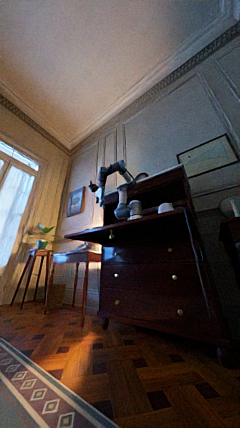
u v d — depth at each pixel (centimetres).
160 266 102.1
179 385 59.3
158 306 93.9
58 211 318.4
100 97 289.0
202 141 167.0
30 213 264.0
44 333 108.5
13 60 236.8
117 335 104.2
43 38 214.5
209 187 144.1
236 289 106.7
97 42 218.8
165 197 145.3
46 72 251.6
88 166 311.3
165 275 98.0
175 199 149.7
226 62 186.6
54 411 48.2
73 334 107.7
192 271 89.4
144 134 235.2
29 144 297.9
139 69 248.8
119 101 292.2
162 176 126.2
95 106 304.9
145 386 58.9
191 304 83.9
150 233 97.0
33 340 97.9
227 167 140.6
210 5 188.7
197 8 190.8
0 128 256.1
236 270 101.6
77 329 115.2
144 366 71.0
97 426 43.5
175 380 62.0
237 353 81.1
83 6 188.7
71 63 240.8
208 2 186.6
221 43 202.2
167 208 94.7
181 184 123.0
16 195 276.5
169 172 123.3
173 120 207.0
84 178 303.3
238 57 178.2
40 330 113.9
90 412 47.8
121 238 112.2
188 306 84.4
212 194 140.1
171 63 236.6
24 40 216.2
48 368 70.2
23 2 185.4
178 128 196.0
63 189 345.9
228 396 54.0
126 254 122.6
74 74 254.5
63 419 45.6
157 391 56.5
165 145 199.3
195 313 81.4
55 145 358.6
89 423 44.4
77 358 77.8
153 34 211.7
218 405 50.5
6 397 53.7
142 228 84.7
